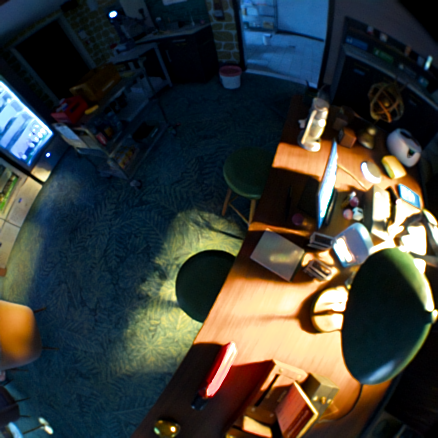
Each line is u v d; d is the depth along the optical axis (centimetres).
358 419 23.5
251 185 87.7
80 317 159.6
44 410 129.3
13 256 221.7
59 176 241.4
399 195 43.6
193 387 45.6
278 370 38.2
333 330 39.2
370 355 14.5
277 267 50.2
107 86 110.2
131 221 177.8
